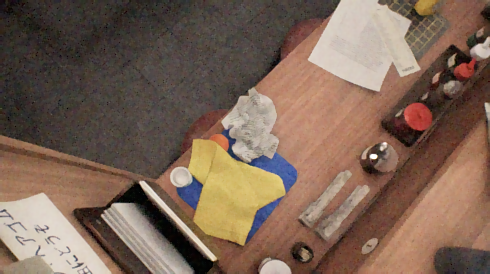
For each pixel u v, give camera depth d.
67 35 1.687
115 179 0.602
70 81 1.629
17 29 1.679
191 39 1.720
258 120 0.766
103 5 1.739
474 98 0.737
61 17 1.709
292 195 0.745
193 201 0.727
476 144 0.556
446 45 0.862
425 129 0.780
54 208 0.273
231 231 0.713
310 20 1.175
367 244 0.594
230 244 0.713
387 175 0.769
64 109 1.593
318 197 0.748
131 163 1.550
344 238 0.712
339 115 0.798
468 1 0.899
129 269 0.314
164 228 0.469
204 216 0.718
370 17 0.864
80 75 1.639
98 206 0.408
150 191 0.371
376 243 0.568
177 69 1.676
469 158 0.549
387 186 0.749
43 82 1.620
